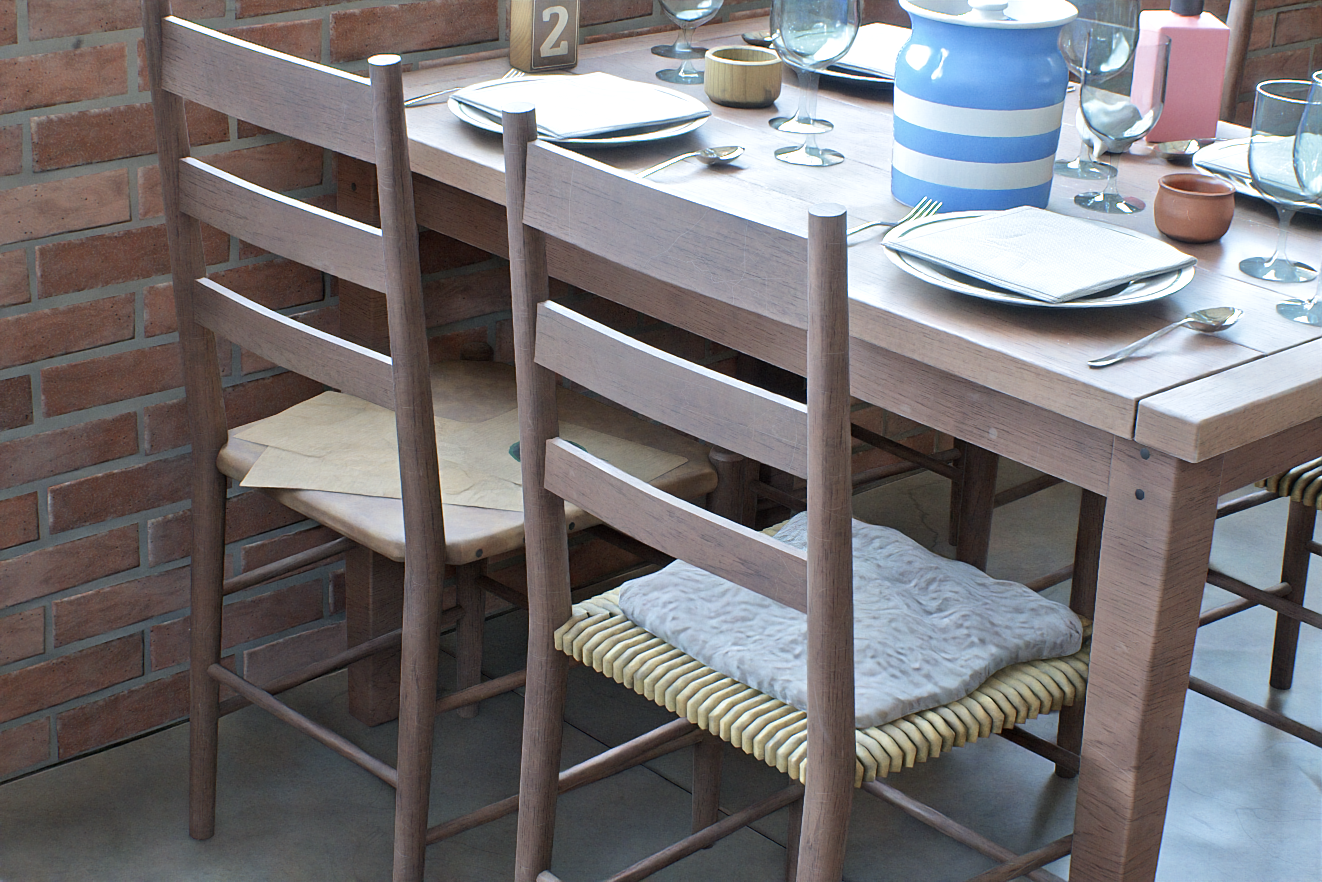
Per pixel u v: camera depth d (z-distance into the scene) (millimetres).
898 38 2962
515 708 3022
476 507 2435
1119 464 2031
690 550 1998
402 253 2202
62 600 2782
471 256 3043
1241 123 4105
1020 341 2063
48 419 2699
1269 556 3558
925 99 2356
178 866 2657
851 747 1972
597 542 3347
